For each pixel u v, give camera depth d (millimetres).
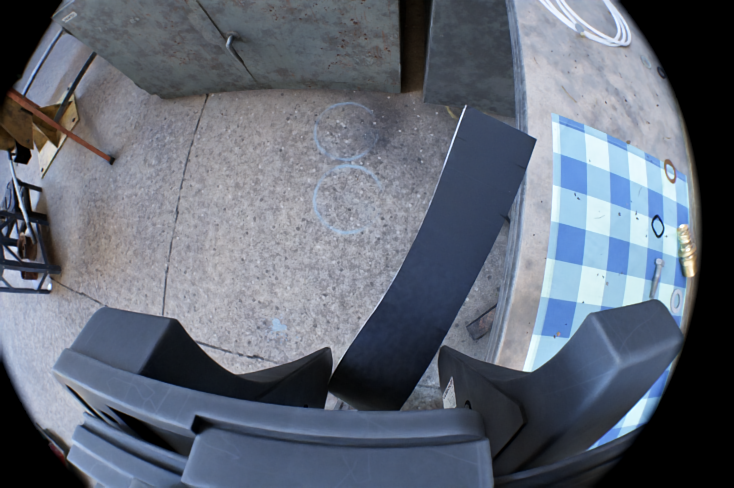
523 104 280
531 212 262
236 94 1185
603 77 262
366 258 1024
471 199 127
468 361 98
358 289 1015
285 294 1048
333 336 1007
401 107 1073
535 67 278
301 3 653
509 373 75
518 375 69
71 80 1492
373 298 1004
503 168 117
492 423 64
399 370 122
